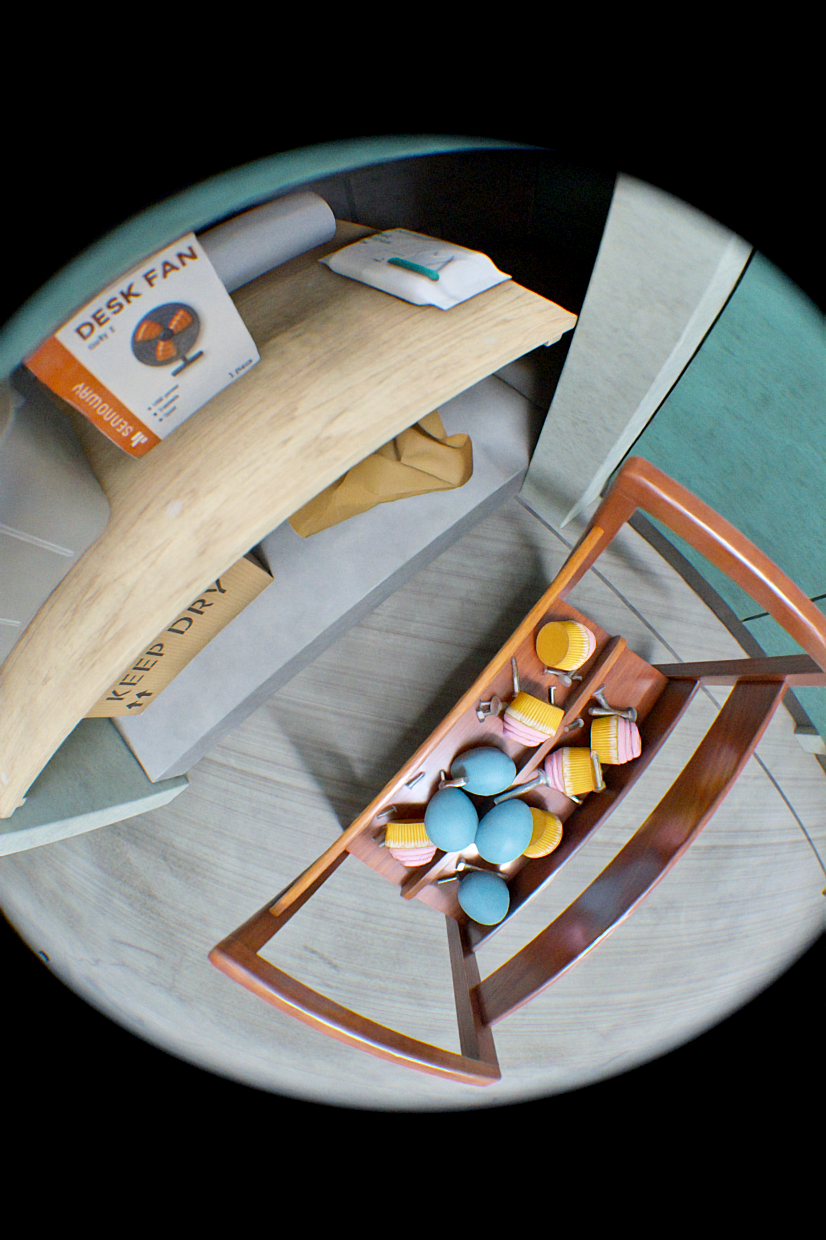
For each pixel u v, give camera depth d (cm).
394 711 60.6
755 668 33.1
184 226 6.2
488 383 59.2
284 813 58.8
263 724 61.4
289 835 58.1
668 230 14.0
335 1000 51.8
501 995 28.1
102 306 14.9
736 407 27.9
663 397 34.7
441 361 27.8
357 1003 51.6
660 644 59.6
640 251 17.6
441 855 45.4
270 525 27.1
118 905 56.5
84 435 29.6
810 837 50.3
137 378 21.8
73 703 25.1
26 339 5.7
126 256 5.9
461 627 62.0
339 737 60.4
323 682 61.9
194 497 27.0
